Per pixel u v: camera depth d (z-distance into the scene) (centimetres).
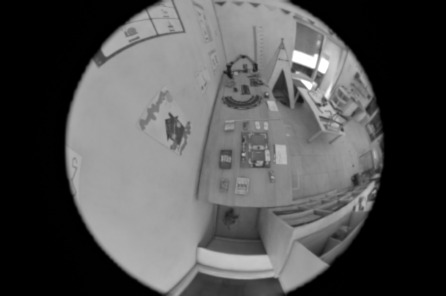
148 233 16.2
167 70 26.0
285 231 30.1
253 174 55.8
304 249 10.9
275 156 57.6
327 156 102.0
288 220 42.5
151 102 23.3
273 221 50.1
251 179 54.7
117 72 7.3
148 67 16.9
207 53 59.4
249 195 50.7
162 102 28.4
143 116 21.2
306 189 94.2
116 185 11.7
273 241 37.0
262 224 73.0
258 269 26.6
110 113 10.0
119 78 8.9
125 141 15.9
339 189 68.4
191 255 35.2
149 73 18.4
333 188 75.6
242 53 128.5
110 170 10.7
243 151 61.7
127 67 9.5
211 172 61.2
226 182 55.9
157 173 28.1
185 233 37.9
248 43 103.8
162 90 26.8
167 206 30.4
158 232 20.8
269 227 53.2
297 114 149.9
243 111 79.2
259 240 76.8
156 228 20.7
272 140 62.9
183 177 44.9
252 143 63.9
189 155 51.5
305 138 126.5
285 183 48.9
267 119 70.7
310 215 38.2
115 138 12.6
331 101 137.9
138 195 18.3
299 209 61.8
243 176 56.4
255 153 60.5
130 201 14.8
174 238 28.0
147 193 22.1
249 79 103.3
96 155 6.8
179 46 25.8
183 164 45.5
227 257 38.9
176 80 33.3
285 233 29.1
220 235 91.3
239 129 71.7
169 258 17.7
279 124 67.4
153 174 26.1
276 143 61.3
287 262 12.9
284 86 169.9
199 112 61.5
